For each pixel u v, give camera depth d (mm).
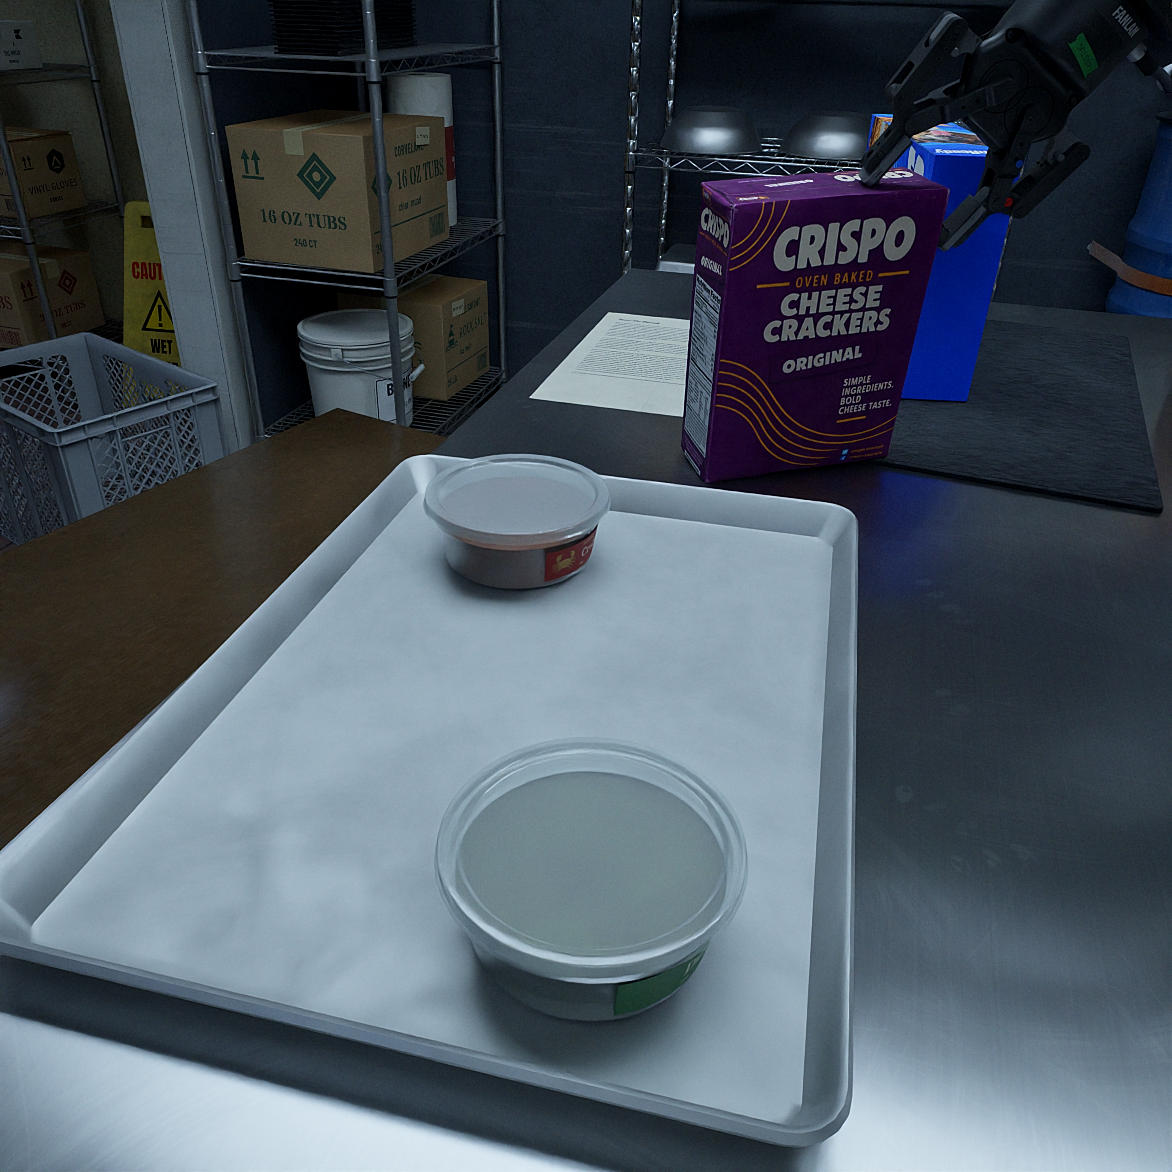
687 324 1125
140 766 456
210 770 472
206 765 475
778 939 395
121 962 380
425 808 454
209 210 2358
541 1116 335
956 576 652
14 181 2839
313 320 2633
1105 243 2528
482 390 2979
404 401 2478
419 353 2731
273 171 2297
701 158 2276
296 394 2879
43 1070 345
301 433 1941
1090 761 497
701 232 701
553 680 539
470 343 2958
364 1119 333
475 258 3033
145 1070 346
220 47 2317
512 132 2815
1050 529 712
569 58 2676
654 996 359
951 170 817
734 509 694
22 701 1211
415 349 2738
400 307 2790
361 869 422
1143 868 436
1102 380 980
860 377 743
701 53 2579
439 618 589
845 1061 327
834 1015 346
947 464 797
